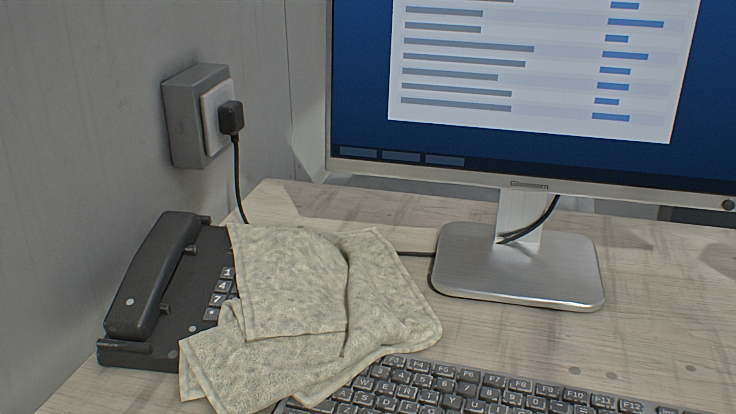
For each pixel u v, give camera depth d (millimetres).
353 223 997
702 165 750
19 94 629
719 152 742
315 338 693
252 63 1112
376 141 810
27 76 636
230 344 683
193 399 670
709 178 754
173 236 776
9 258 639
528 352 732
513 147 782
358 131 809
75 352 751
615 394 646
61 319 722
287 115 1289
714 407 657
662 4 696
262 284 746
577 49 728
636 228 980
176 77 875
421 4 740
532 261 873
